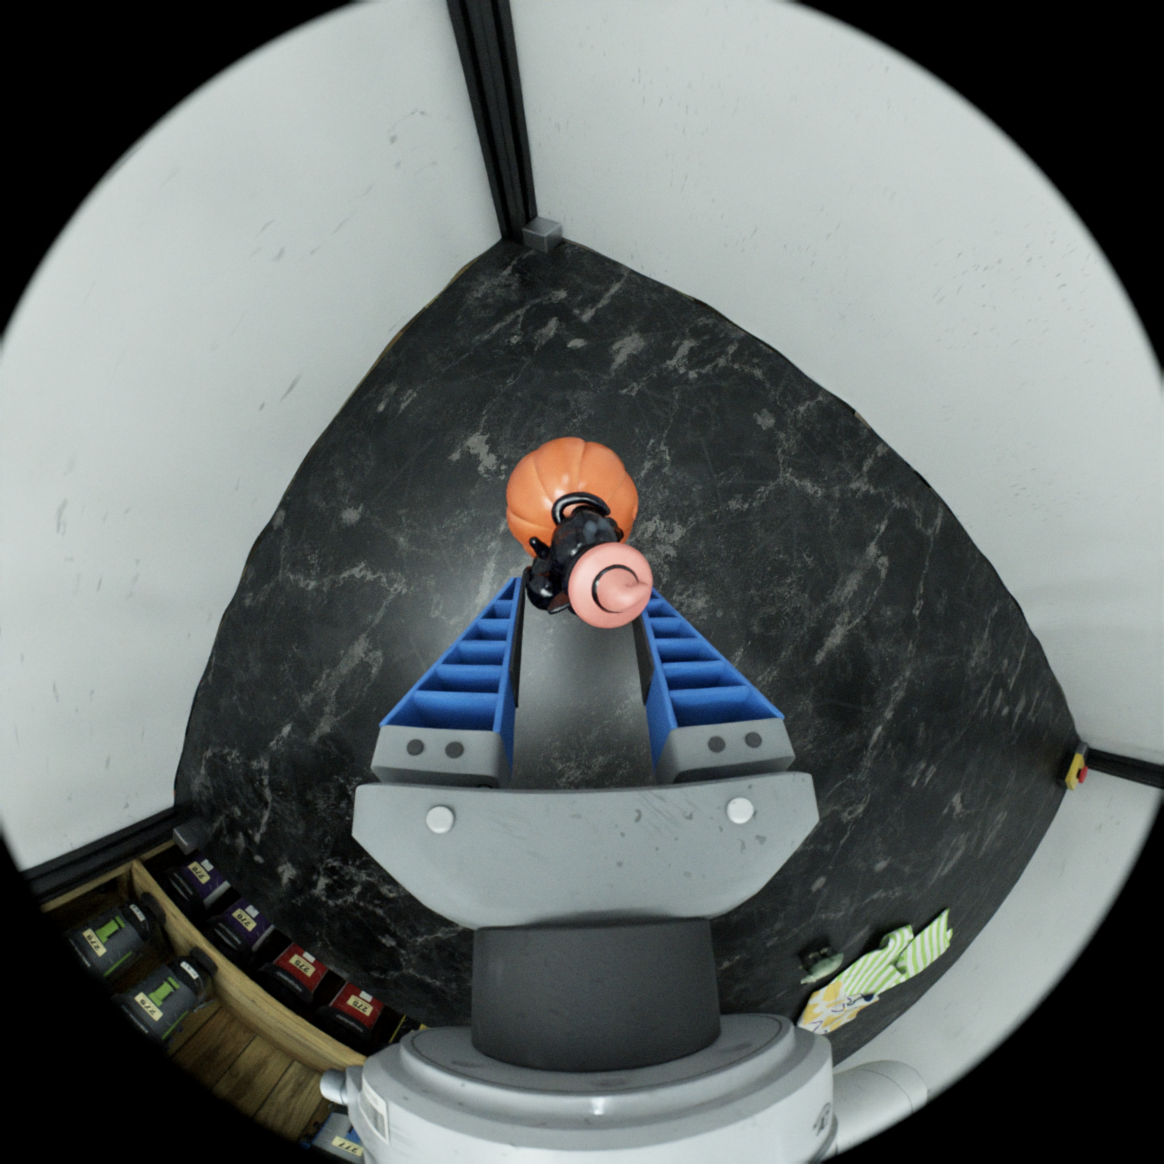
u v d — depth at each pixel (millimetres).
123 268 90
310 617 435
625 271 446
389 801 76
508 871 66
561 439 169
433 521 436
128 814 307
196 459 284
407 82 143
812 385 434
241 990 352
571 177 331
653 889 63
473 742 96
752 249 315
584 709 424
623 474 168
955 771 406
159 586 302
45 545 133
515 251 451
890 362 324
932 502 424
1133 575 145
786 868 409
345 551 437
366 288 349
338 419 445
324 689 431
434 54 121
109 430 166
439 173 285
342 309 342
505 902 61
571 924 59
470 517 435
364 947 413
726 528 429
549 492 157
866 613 421
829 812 411
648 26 88
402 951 412
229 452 323
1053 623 347
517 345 443
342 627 433
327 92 102
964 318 202
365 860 420
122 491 209
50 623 154
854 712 416
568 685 426
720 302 424
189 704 429
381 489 439
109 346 124
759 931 404
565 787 421
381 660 431
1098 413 118
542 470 159
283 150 132
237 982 353
